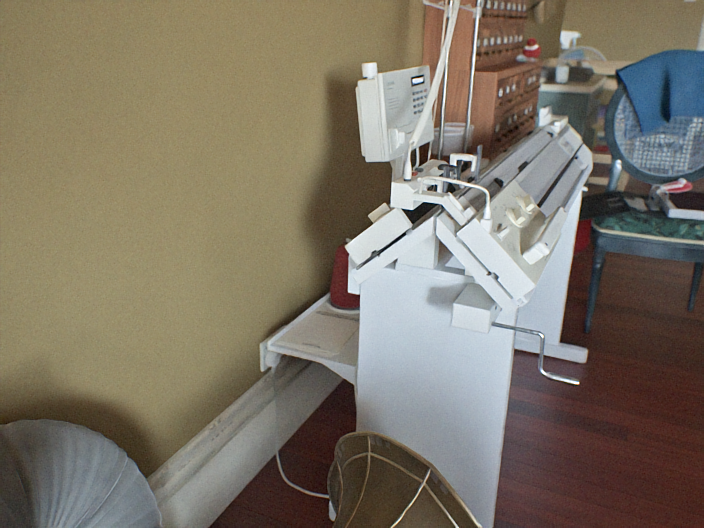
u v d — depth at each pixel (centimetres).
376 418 135.8
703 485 166.4
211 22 122.1
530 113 296.7
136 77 106.9
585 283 291.4
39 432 89.7
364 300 128.0
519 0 281.7
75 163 98.4
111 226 107.2
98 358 109.6
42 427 91.0
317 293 184.7
